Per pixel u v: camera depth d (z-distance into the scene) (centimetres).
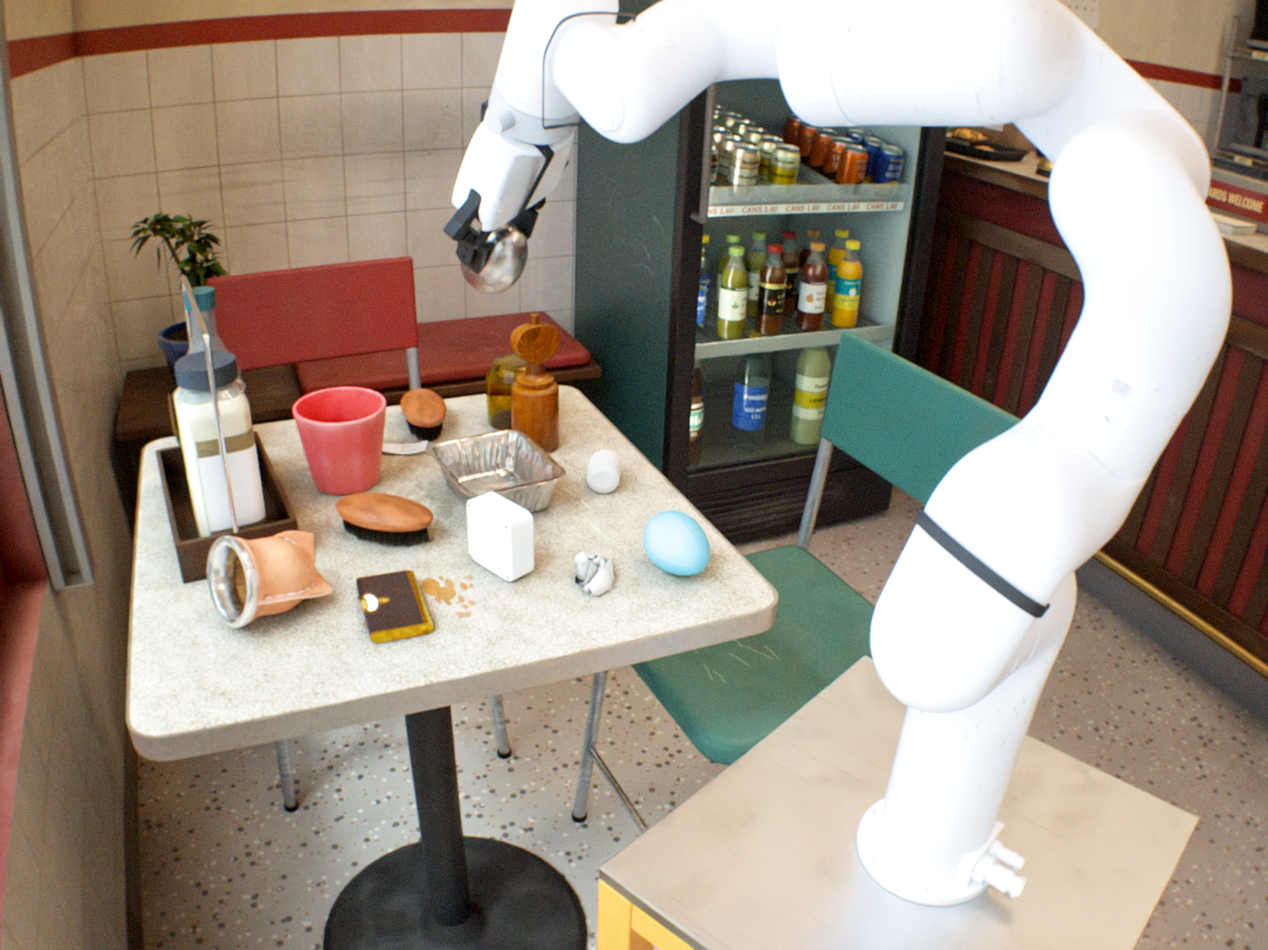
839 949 70.6
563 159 84.3
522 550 93.1
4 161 99.5
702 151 194.5
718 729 114.6
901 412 131.4
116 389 224.8
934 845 73.5
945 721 69.1
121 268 216.2
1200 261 46.3
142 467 112.9
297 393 214.8
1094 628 218.4
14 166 101.3
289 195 226.3
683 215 199.3
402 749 176.1
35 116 144.0
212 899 140.5
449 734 119.3
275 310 163.2
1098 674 202.4
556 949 136.2
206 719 73.8
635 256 224.8
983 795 70.7
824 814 83.8
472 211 81.6
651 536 94.9
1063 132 59.5
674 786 171.1
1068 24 54.6
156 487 108.3
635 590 94.1
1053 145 60.6
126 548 204.5
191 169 213.7
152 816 154.8
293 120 218.9
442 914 132.9
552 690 194.0
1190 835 80.1
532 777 171.6
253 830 154.8
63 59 174.4
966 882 74.4
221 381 88.1
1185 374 51.2
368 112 225.5
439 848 126.3
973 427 119.8
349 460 105.8
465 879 132.1
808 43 56.6
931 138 215.4
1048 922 72.2
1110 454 55.2
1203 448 191.2
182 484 108.0
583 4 65.7
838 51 55.5
